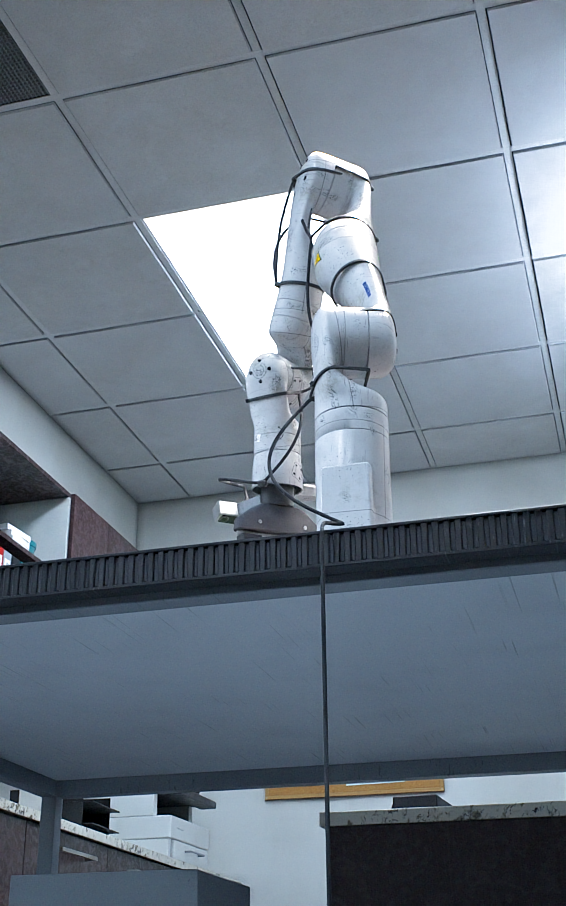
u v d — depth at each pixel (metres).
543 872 2.460
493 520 1.356
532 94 3.561
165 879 1.839
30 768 2.600
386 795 5.377
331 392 1.527
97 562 1.483
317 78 3.503
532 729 2.265
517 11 3.272
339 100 3.585
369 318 1.568
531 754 2.451
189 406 5.334
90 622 1.676
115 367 5.020
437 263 4.342
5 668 1.888
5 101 3.607
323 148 3.780
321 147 3.775
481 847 2.512
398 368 5.026
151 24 3.314
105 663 1.862
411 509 5.877
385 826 2.584
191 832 5.099
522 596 1.576
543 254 4.291
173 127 3.691
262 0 3.237
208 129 3.699
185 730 2.273
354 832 2.598
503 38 3.361
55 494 4.771
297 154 3.816
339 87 3.536
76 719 2.194
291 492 1.815
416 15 3.285
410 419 5.663
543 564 1.366
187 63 3.447
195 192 3.976
